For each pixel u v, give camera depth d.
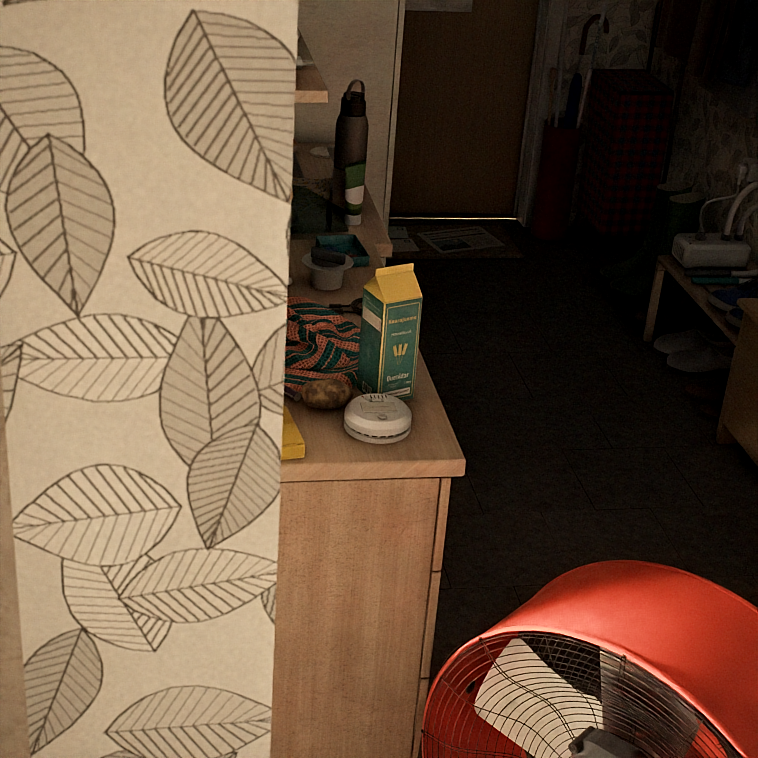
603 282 4.663
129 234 0.431
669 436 3.691
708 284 3.924
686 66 4.211
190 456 0.474
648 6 4.805
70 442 0.464
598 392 3.909
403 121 4.975
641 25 4.835
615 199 4.708
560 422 3.727
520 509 3.304
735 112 4.288
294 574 1.967
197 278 0.442
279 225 0.438
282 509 1.909
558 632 1.721
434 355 4.065
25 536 0.480
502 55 4.914
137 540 0.488
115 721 0.527
